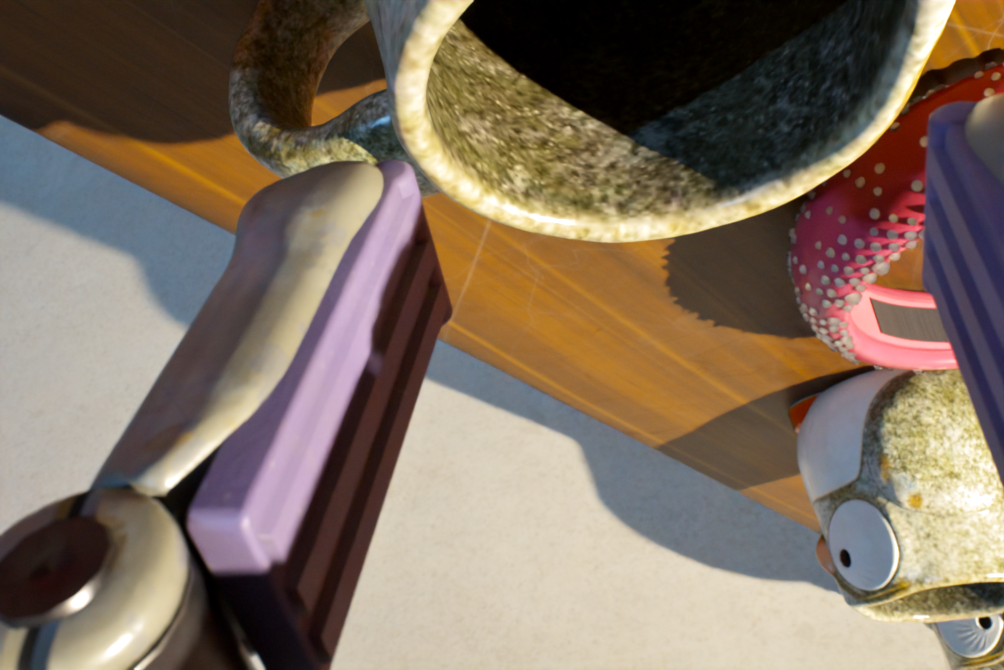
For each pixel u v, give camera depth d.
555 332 0.396
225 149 0.293
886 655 0.683
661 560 0.778
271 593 0.055
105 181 1.324
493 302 0.374
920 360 0.354
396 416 0.071
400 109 0.142
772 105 0.171
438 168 0.154
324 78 0.269
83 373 1.161
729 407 0.464
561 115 0.188
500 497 0.861
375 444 0.069
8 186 1.415
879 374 0.427
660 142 0.181
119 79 0.267
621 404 0.457
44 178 1.387
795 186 0.161
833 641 0.700
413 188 0.078
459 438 0.907
